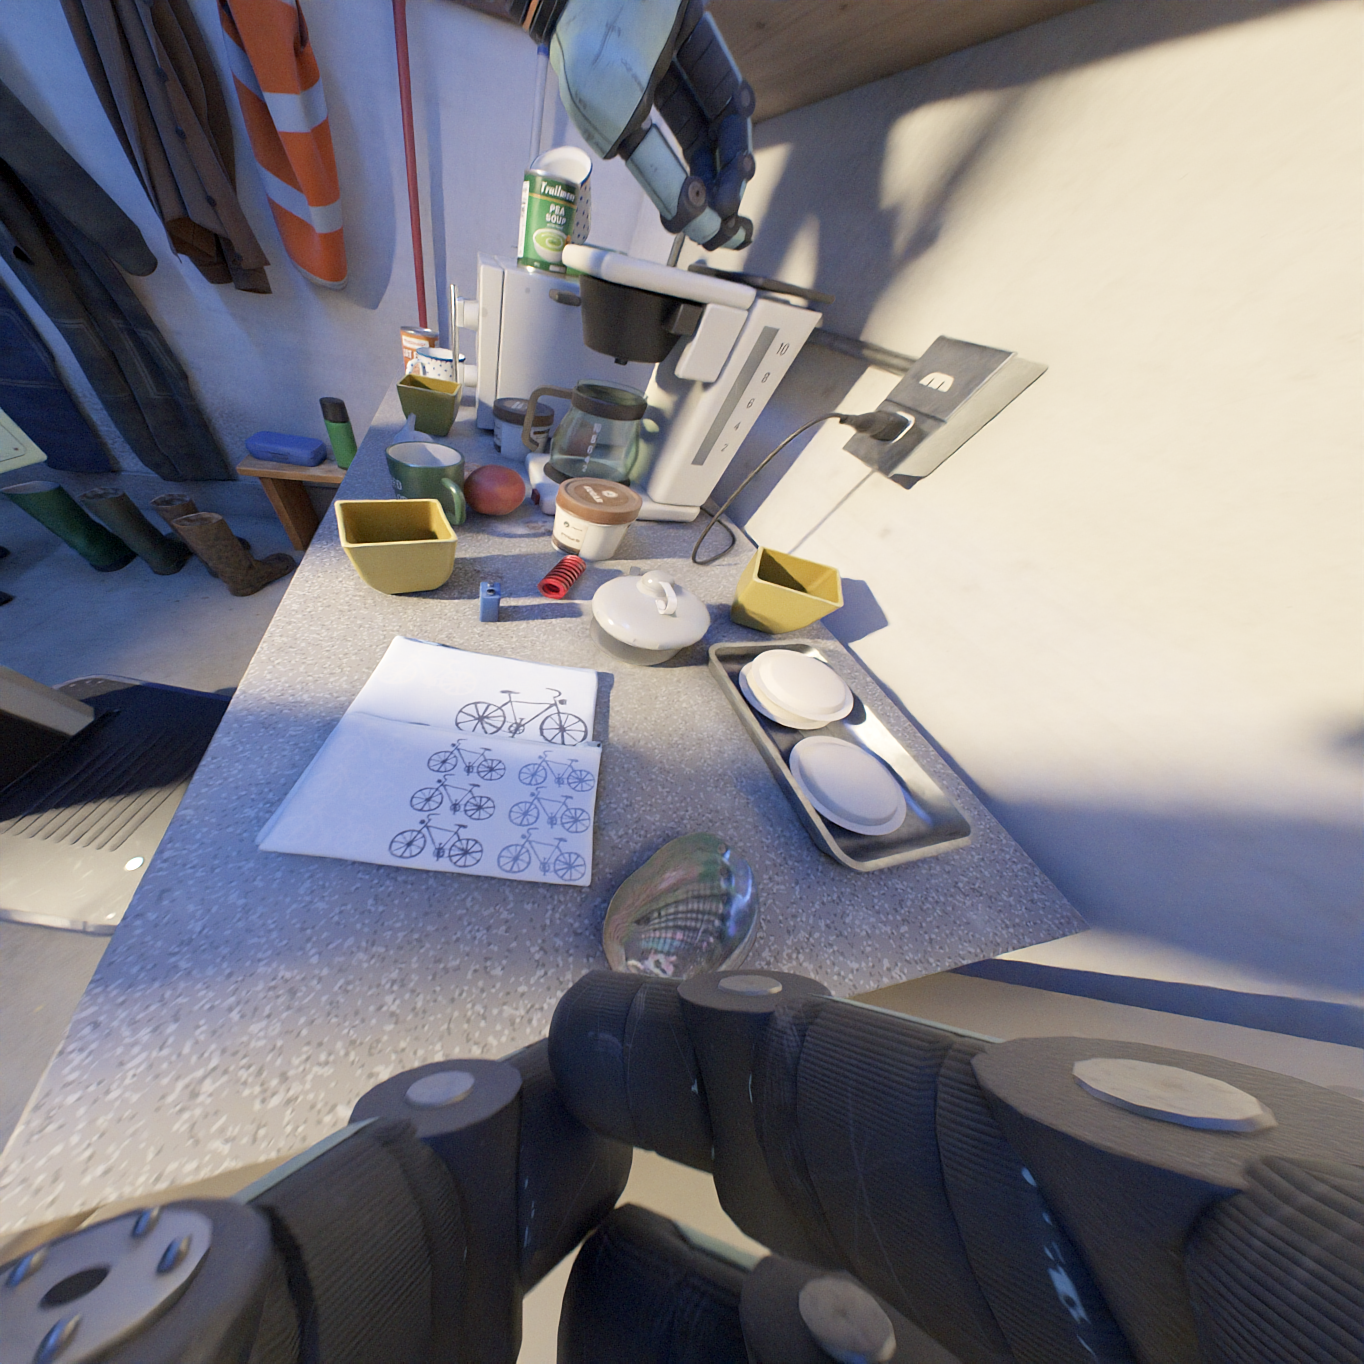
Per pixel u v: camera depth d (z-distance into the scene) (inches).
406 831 9.13
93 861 25.80
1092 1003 9.37
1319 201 8.64
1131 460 11.07
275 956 7.74
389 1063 7.02
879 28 14.82
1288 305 8.96
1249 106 9.43
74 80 32.70
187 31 30.68
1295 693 8.86
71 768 29.33
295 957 7.77
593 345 17.06
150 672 45.55
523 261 23.16
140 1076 6.46
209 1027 6.96
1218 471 9.79
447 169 39.28
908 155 16.77
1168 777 10.46
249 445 51.45
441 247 44.01
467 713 12.05
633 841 10.46
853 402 19.11
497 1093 2.30
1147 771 10.78
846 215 19.52
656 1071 2.09
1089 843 11.78
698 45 10.80
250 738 10.63
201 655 48.27
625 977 2.66
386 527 15.29
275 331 48.52
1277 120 9.10
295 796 9.26
